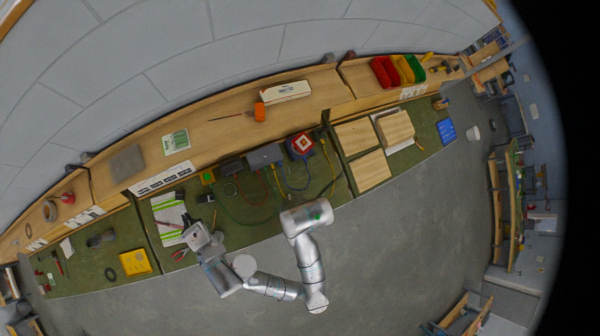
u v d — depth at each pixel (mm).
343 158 1184
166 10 306
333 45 656
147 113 701
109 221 1167
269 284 832
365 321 1965
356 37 612
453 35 522
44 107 338
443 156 2058
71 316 1950
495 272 1649
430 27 496
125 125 697
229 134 785
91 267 1151
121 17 263
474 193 2034
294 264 2005
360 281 1992
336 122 1178
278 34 528
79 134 565
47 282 1138
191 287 1993
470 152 2065
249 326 1972
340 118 1195
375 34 594
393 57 744
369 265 2000
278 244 2014
